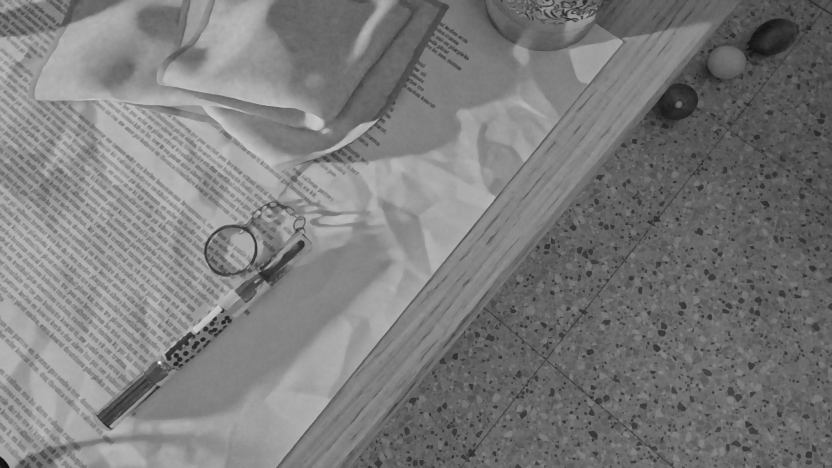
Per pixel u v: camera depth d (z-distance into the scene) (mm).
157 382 265
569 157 306
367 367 277
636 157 1101
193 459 266
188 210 299
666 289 1030
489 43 325
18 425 270
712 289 1029
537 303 1025
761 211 1069
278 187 302
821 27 1176
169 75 300
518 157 306
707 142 1108
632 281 1034
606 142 308
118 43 316
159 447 267
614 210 1072
